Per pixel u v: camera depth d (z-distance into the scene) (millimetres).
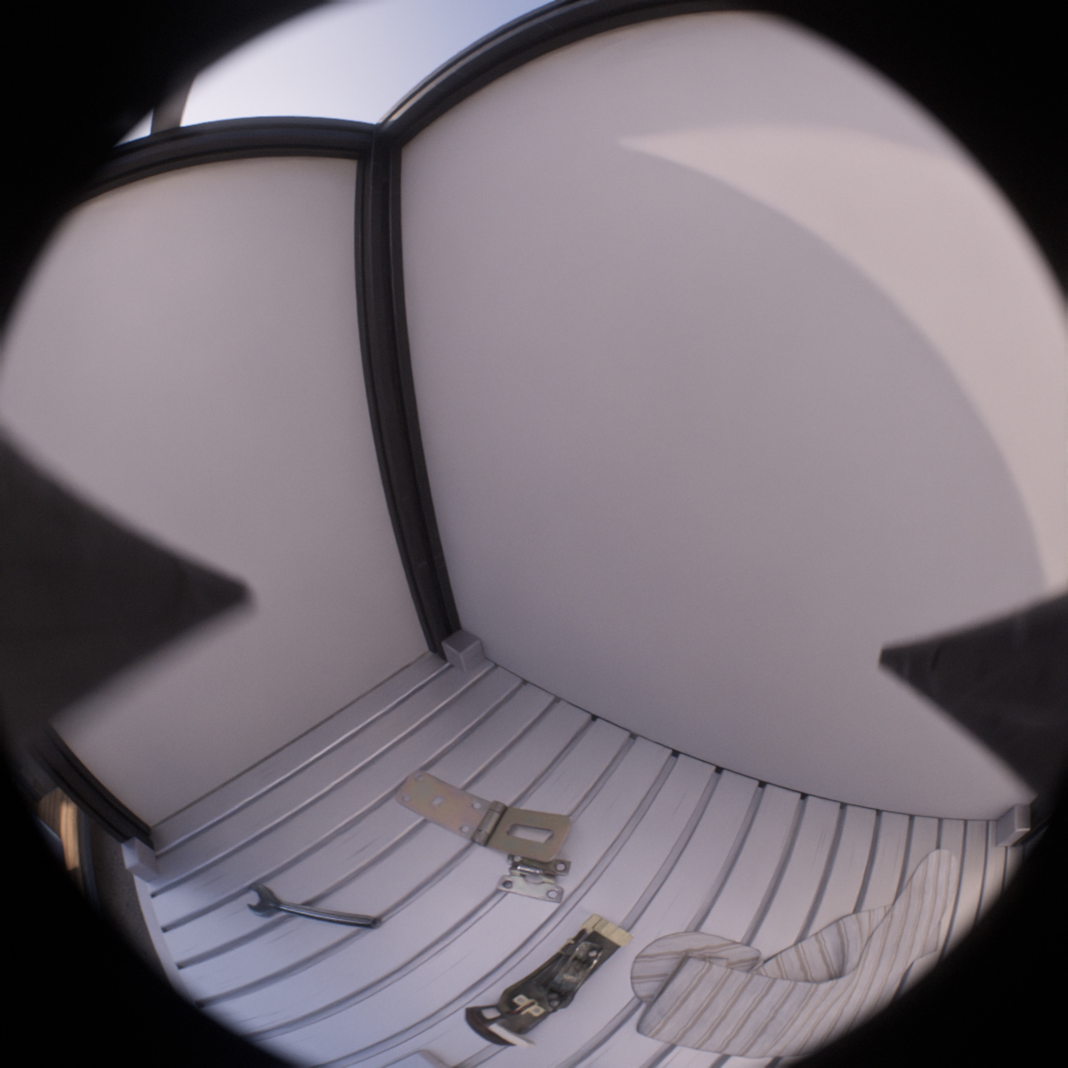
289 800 243
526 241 198
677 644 258
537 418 261
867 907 75
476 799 271
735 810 226
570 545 290
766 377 152
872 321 98
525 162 161
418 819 250
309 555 323
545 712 383
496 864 212
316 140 133
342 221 232
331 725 349
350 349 303
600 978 107
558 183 160
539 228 187
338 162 185
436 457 359
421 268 267
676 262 151
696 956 107
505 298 231
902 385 101
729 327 153
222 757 239
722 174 103
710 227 128
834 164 57
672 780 273
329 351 286
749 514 189
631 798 263
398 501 365
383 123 158
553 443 261
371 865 205
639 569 256
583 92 101
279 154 126
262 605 285
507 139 154
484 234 213
